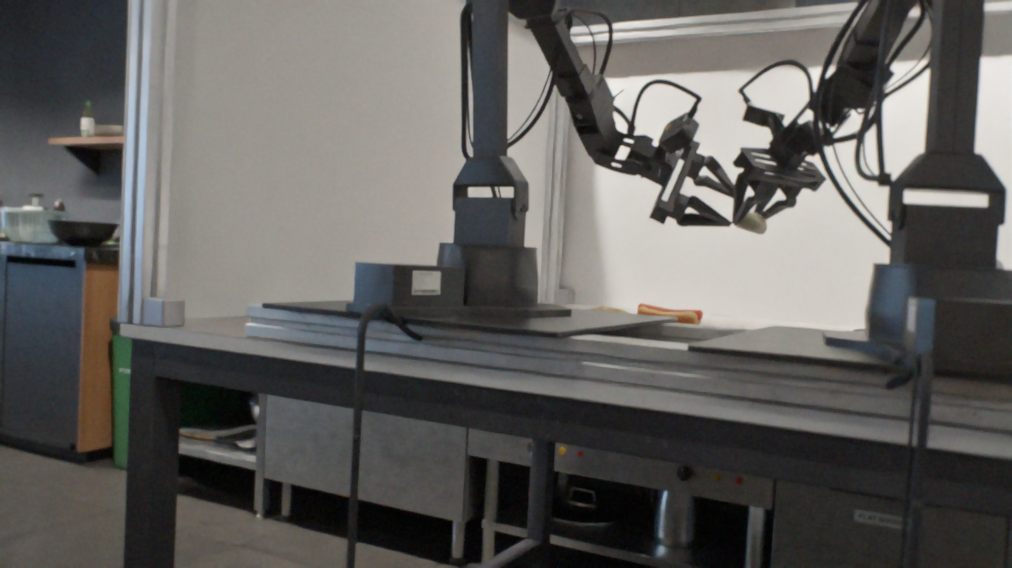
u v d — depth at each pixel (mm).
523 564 2138
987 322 649
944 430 676
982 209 811
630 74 2164
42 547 2607
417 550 2757
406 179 1690
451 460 2588
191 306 1244
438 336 915
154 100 1118
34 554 2547
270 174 1365
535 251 1051
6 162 4758
